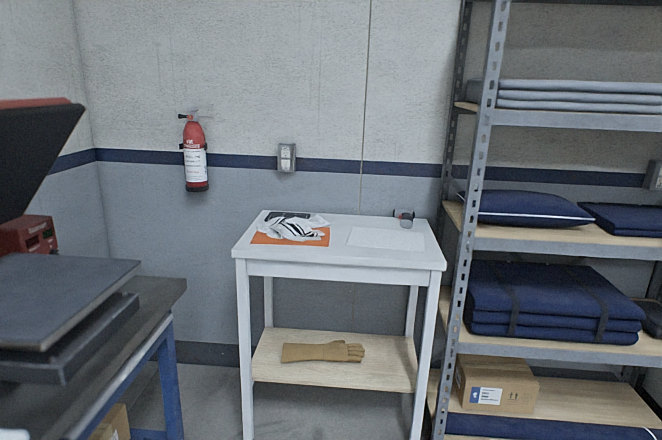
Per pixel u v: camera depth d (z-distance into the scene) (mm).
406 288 1913
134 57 1673
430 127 1678
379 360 1746
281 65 1644
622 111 1200
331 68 1634
